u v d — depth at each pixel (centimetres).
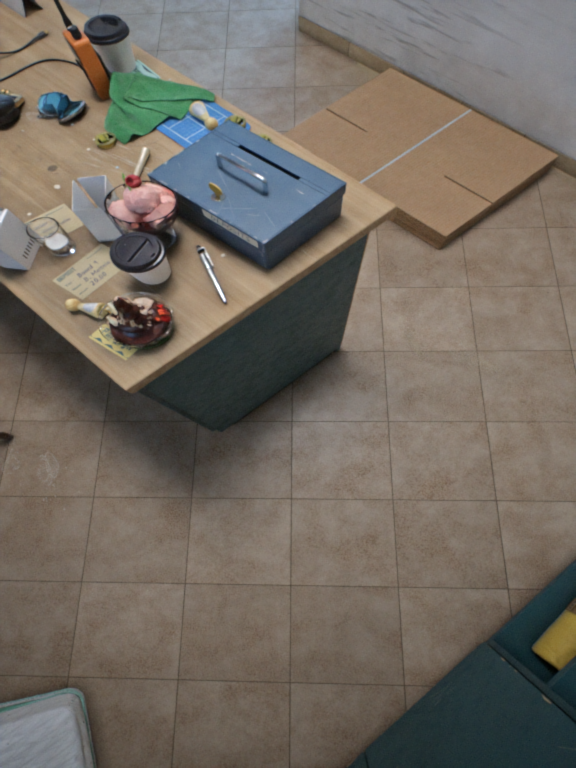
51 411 168.3
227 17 232.1
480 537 148.9
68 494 158.4
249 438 162.3
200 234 82.7
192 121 90.9
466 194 179.6
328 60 219.8
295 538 151.0
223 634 142.7
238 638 142.2
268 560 149.1
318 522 152.3
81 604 147.1
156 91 92.6
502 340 170.4
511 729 94.4
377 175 184.2
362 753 121.9
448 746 102.4
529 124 187.3
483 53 176.5
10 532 155.1
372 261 183.4
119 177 87.5
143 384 76.1
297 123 207.9
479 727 101.1
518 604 142.3
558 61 161.4
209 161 76.4
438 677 136.9
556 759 81.4
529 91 176.6
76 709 129.1
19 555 152.6
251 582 147.2
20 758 118.4
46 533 154.5
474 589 144.1
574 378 164.7
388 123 192.6
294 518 153.0
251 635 142.4
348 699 136.0
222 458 160.4
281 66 219.7
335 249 81.2
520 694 101.4
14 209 86.1
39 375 173.1
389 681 137.0
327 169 86.2
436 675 137.1
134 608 146.1
